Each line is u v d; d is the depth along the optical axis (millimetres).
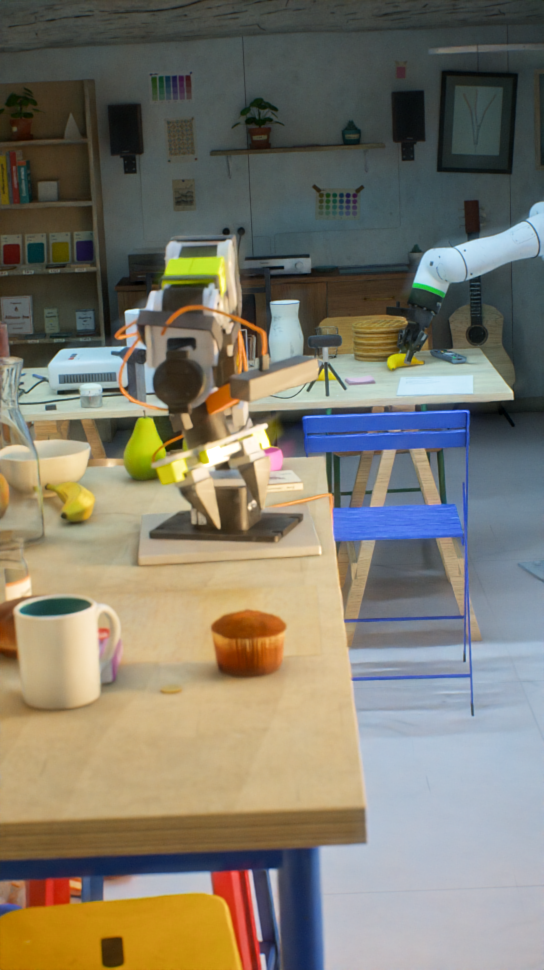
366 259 8525
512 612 5466
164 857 1573
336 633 1993
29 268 8262
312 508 2584
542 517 6615
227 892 2174
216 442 2088
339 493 5937
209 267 2170
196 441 2094
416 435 4537
